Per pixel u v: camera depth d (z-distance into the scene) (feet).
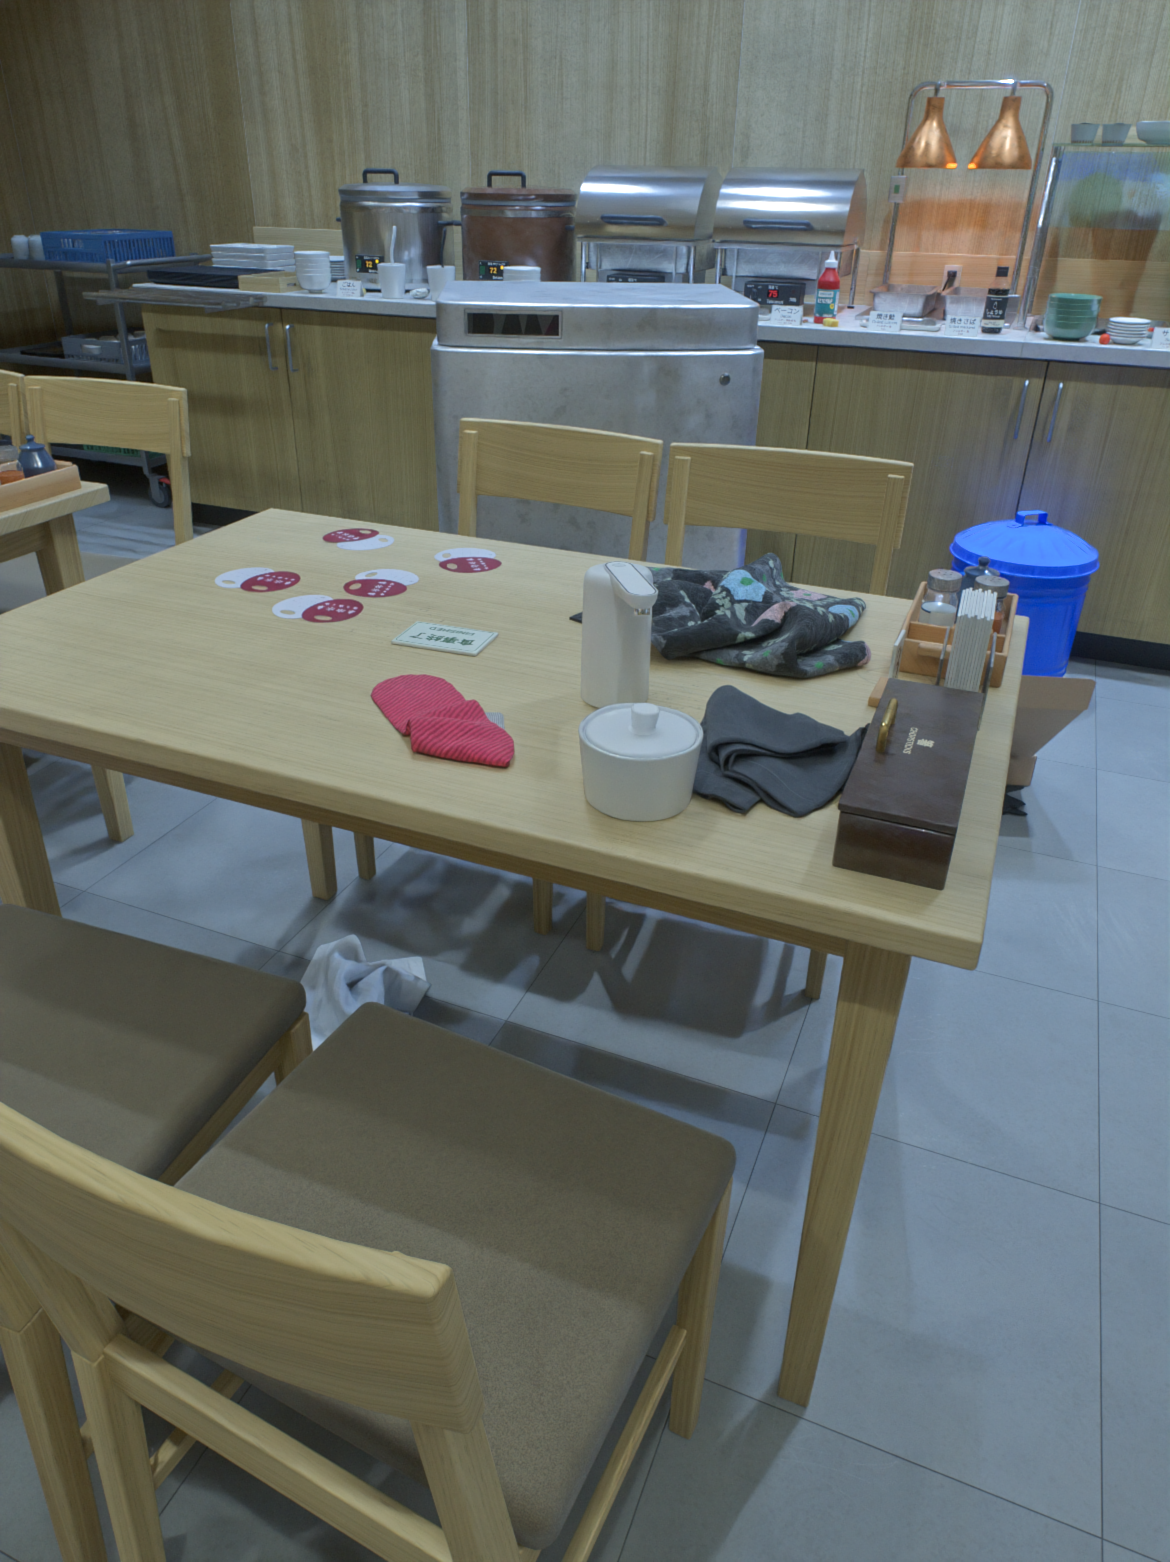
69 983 3.824
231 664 4.028
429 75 12.267
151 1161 3.184
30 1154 1.691
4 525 5.704
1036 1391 4.059
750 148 11.341
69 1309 2.648
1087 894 6.910
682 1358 3.670
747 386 7.925
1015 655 4.226
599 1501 3.118
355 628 4.365
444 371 7.771
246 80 13.120
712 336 7.793
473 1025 5.756
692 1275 3.445
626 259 10.893
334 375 11.868
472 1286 2.807
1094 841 7.469
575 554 5.266
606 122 11.769
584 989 6.025
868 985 3.003
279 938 6.382
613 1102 3.373
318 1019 5.767
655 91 11.449
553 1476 2.402
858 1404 4.005
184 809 7.651
